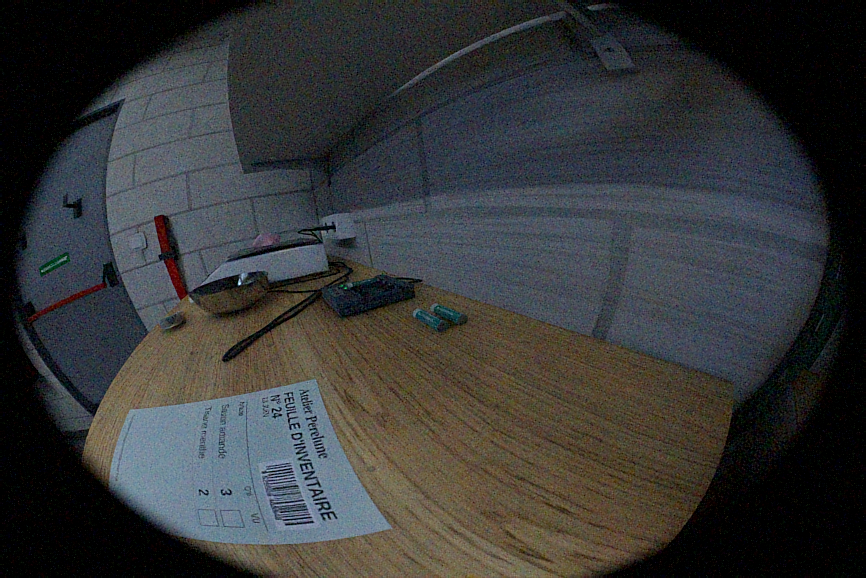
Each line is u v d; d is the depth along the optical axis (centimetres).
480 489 7.1
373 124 35.5
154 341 21.3
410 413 13.2
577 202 17.2
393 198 39.7
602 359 16.2
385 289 34.0
